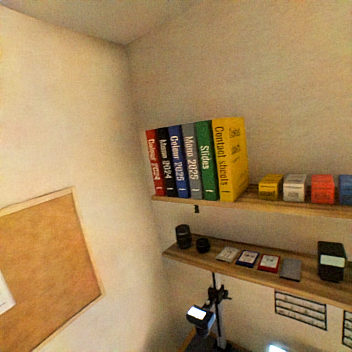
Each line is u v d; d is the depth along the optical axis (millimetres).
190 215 1078
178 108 958
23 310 675
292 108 684
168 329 1363
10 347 651
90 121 903
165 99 987
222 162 663
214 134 654
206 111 880
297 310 851
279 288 645
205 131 670
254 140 793
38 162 731
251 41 702
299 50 627
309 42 606
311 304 808
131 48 1028
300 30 611
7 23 645
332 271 604
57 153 788
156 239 1265
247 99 767
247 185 807
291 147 719
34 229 707
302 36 612
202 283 1153
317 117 647
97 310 926
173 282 1304
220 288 962
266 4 645
